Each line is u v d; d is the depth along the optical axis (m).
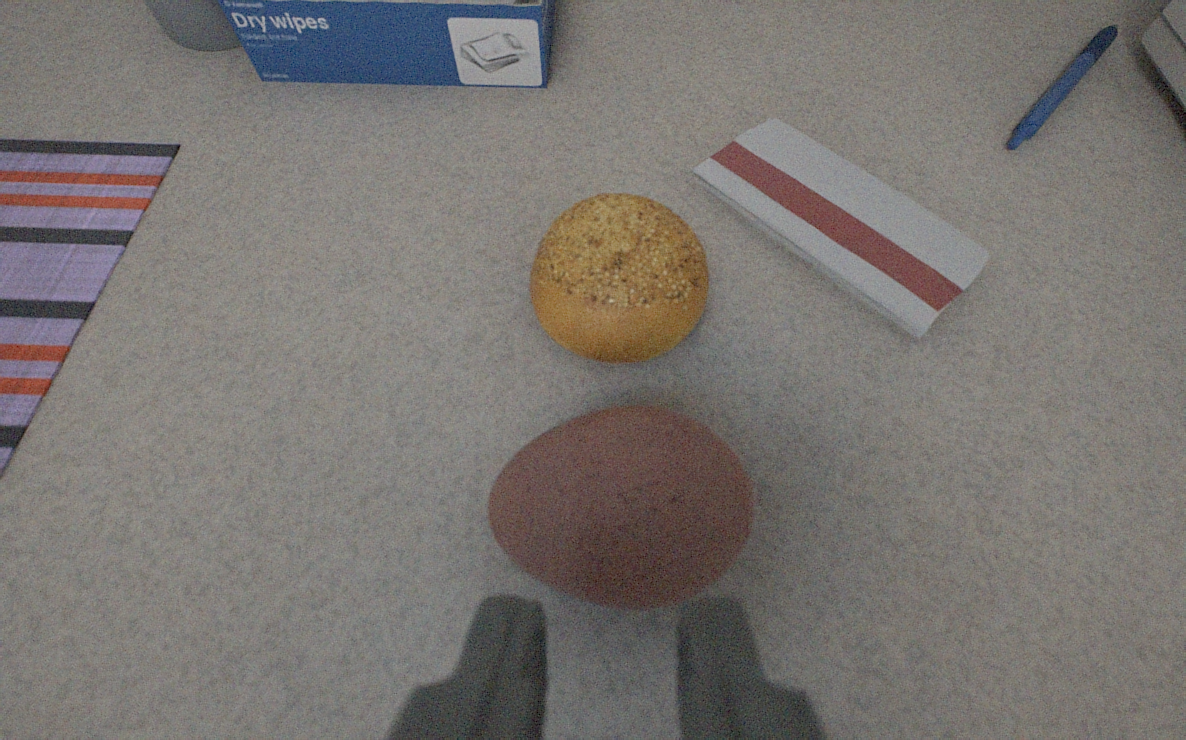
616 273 0.208
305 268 0.250
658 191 0.275
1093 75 0.321
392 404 0.220
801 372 0.228
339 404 0.219
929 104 0.307
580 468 0.150
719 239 0.261
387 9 0.275
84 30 0.330
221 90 0.306
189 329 0.235
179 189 0.272
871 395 0.224
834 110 0.304
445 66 0.300
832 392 0.224
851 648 0.181
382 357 0.229
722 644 0.085
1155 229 0.267
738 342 0.235
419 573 0.190
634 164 0.283
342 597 0.186
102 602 0.185
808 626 0.184
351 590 0.188
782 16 0.345
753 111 0.303
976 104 0.308
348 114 0.298
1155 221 0.269
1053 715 0.173
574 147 0.288
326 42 0.290
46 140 0.284
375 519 0.199
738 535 0.153
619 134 0.293
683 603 0.098
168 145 0.284
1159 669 0.179
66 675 0.175
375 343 0.232
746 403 0.222
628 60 0.323
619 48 0.328
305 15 0.278
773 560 0.194
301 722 0.170
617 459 0.149
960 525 0.200
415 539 0.196
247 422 0.215
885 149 0.290
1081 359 0.233
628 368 0.228
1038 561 0.194
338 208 0.267
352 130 0.292
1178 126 0.301
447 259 0.253
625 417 0.160
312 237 0.259
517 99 0.305
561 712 0.172
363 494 0.203
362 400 0.220
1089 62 0.312
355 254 0.254
